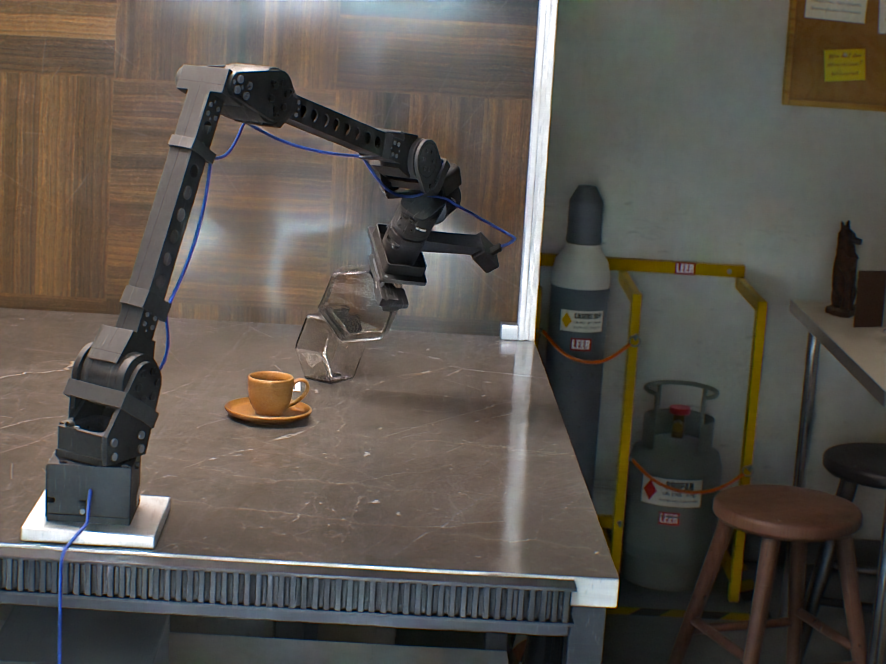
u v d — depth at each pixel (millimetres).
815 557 4749
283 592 2064
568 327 4462
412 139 2622
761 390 4685
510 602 2063
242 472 2425
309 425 2678
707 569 3738
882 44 4514
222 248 3344
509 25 3269
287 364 3052
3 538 2107
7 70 3293
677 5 4524
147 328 2178
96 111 3304
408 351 3200
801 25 4512
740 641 4183
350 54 3281
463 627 2111
